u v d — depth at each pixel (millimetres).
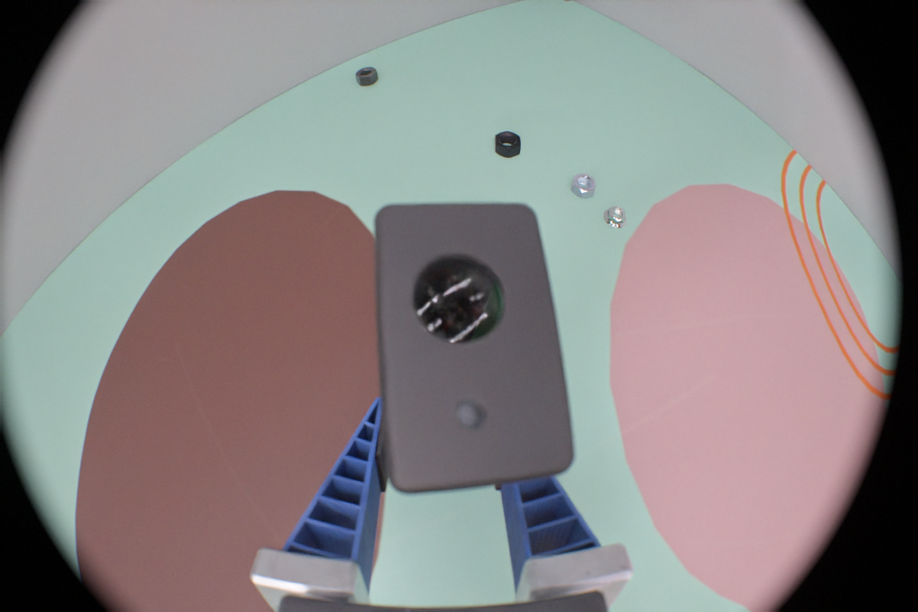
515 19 528
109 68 276
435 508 243
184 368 296
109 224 388
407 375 74
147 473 252
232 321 314
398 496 248
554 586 76
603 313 300
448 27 518
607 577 76
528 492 117
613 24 528
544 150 383
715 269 311
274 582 75
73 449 257
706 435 248
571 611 62
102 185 362
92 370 297
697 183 359
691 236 329
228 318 316
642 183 359
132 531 226
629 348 285
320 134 414
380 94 441
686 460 241
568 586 75
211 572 217
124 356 303
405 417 72
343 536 97
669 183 359
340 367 292
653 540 217
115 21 242
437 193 362
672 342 284
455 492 248
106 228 385
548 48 481
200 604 202
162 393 286
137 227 378
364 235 345
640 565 210
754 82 392
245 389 287
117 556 212
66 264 367
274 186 382
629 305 302
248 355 300
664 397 265
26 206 283
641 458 247
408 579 220
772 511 208
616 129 397
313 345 301
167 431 270
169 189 400
